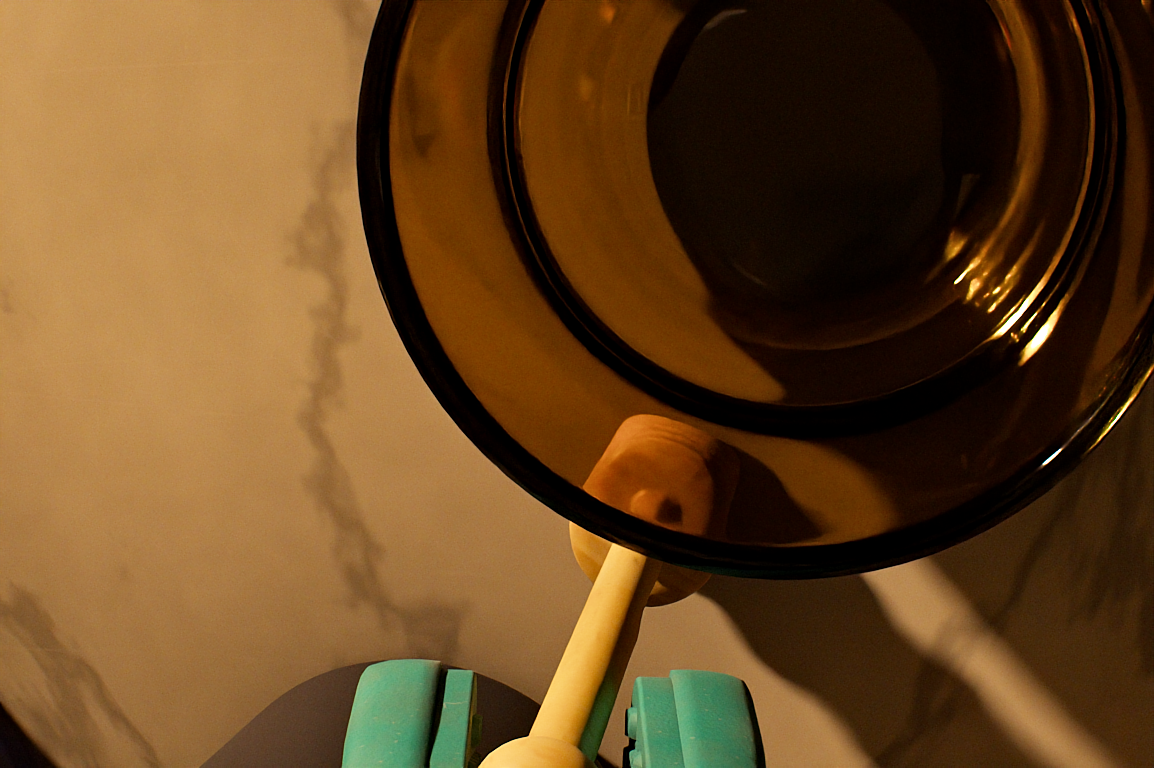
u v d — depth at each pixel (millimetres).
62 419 255
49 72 244
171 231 246
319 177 240
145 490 255
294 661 257
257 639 258
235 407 250
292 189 241
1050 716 239
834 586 240
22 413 256
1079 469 231
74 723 267
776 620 243
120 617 261
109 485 256
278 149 240
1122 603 234
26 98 245
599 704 158
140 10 239
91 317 251
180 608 259
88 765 268
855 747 245
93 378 253
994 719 240
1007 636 238
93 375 253
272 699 259
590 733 151
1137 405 228
